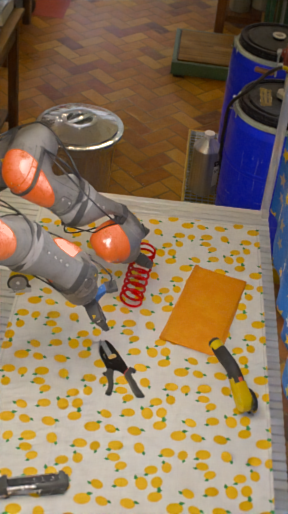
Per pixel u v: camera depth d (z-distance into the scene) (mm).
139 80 5853
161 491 2283
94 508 2222
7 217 2119
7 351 2647
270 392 2608
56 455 2350
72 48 6168
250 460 2388
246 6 6439
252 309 2893
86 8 6772
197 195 4664
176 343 2723
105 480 2297
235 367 2500
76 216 2464
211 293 2923
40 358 2636
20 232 2078
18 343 2678
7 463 2313
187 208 3322
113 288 2409
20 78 5744
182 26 6638
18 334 2709
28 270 2170
